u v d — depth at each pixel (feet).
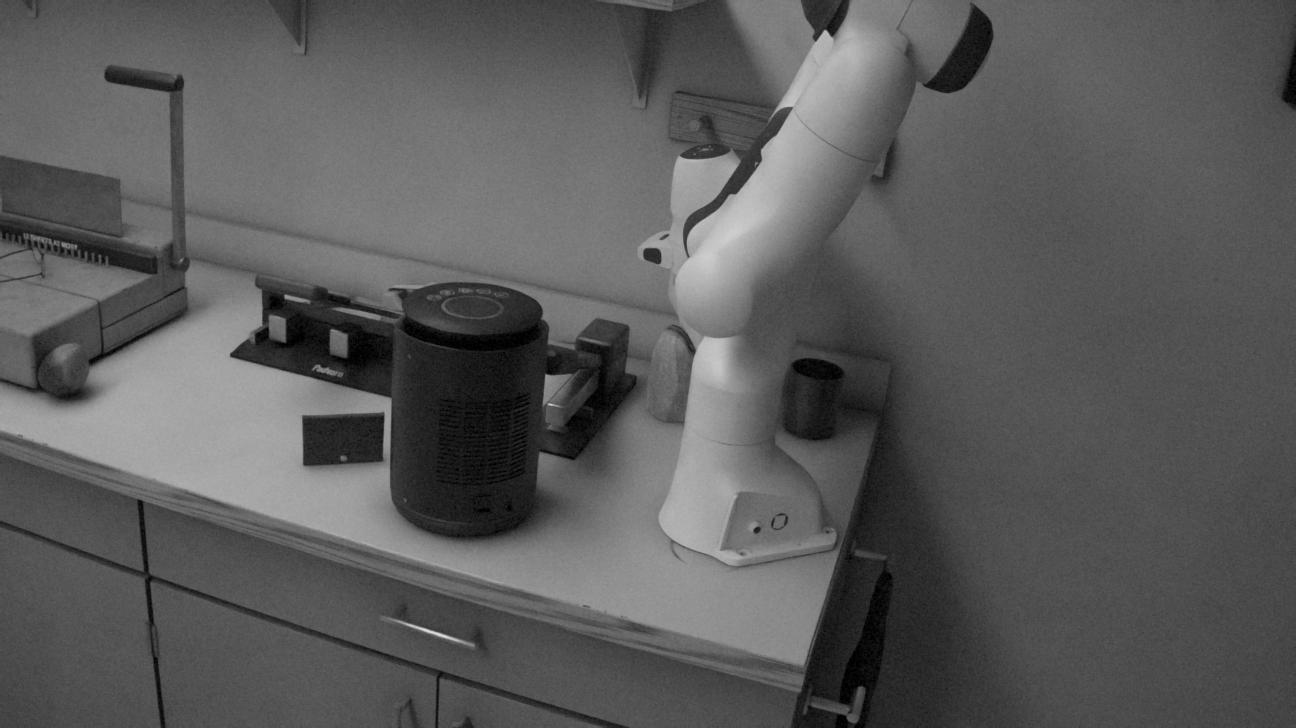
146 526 5.136
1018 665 6.456
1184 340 5.600
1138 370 5.718
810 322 6.145
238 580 5.072
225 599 5.138
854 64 3.948
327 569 4.890
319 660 5.089
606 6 5.895
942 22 4.058
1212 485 5.792
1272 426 5.601
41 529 5.370
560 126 6.183
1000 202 5.651
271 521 4.626
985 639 6.462
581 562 4.581
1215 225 5.377
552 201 6.340
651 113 6.017
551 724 4.818
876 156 4.098
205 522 5.014
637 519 4.919
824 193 4.129
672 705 4.603
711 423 4.590
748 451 4.619
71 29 6.884
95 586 5.384
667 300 6.339
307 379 5.764
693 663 4.258
